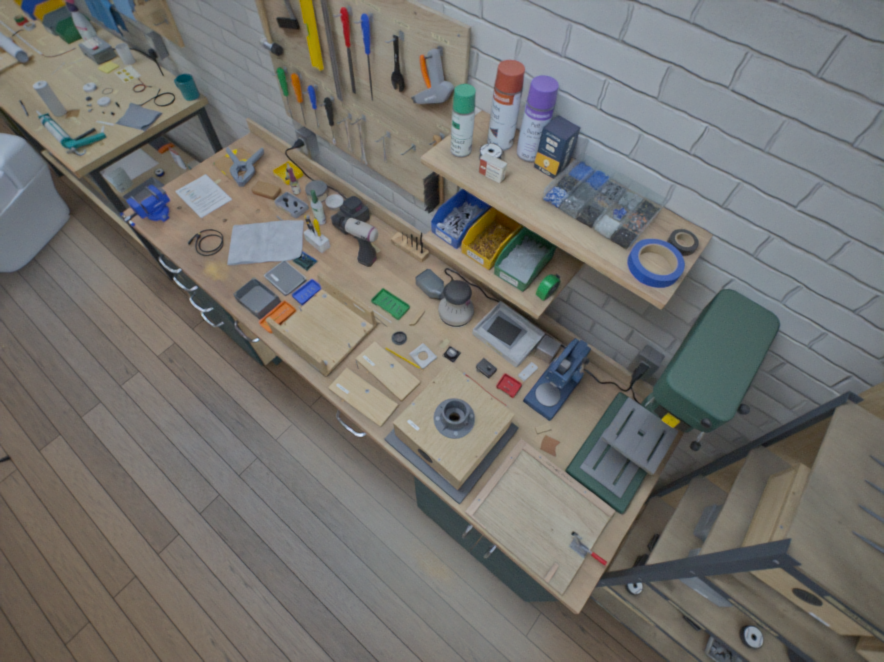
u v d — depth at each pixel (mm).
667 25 852
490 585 2096
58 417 2416
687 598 1361
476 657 1958
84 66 2455
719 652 1575
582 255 1034
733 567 973
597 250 1039
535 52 1060
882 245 858
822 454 924
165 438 2381
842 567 821
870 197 821
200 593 2043
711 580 1096
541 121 1072
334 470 2329
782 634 1042
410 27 1199
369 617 2020
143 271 2892
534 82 1027
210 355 2621
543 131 1073
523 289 1329
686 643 1598
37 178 2779
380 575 2103
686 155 993
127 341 2648
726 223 1036
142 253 2961
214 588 2055
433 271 1839
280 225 1924
